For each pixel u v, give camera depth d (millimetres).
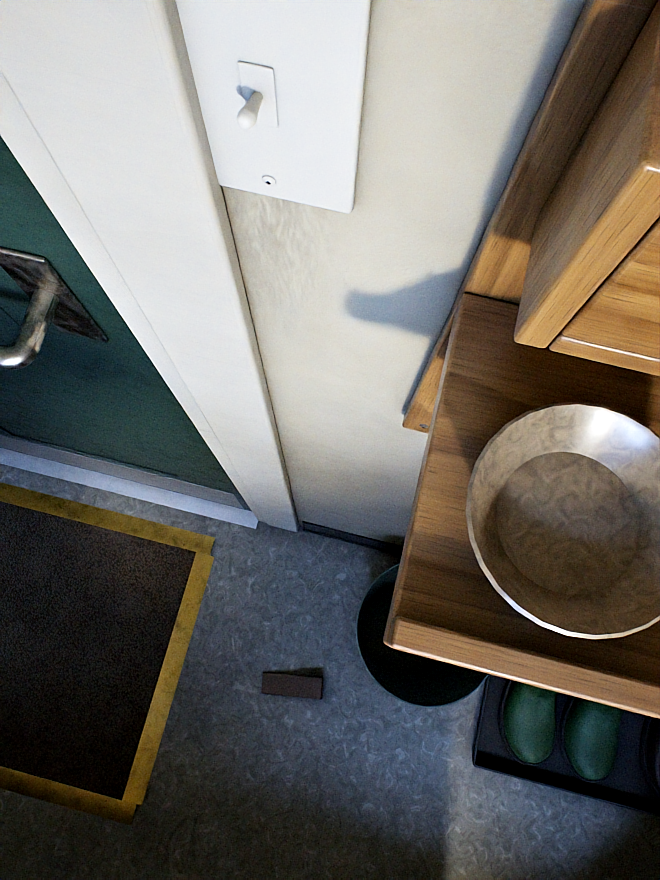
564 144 198
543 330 207
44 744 1305
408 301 343
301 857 1263
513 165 230
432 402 441
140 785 1290
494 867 1260
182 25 201
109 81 217
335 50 195
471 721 1326
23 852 1262
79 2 189
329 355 442
